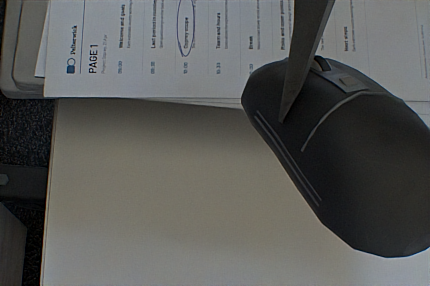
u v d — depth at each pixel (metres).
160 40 0.613
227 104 0.602
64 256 0.612
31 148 1.416
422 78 0.609
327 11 0.332
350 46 0.615
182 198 0.626
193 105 0.646
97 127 0.640
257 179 0.631
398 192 0.302
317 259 0.615
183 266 0.612
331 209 0.312
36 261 1.363
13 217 1.215
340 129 0.316
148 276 0.610
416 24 0.621
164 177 0.630
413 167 0.308
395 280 0.612
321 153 0.317
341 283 0.611
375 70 0.610
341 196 0.308
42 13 0.623
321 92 0.333
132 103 0.646
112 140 0.637
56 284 0.606
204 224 0.621
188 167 0.633
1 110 1.433
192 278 0.610
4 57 0.633
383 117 0.319
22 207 1.387
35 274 1.357
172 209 0.624
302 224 0.623
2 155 1.411
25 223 1.380
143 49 0.611
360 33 0.618
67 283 0.607
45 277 0.607
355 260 0.616
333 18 0.621
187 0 0.622
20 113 1.432
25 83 0.608
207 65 0.608
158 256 0.614
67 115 0.642
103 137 0.638
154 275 0.610
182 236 0.618
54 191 0.625
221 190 0.628
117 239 0.617
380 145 0.309
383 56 0.613
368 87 0.338
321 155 0.317
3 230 1.157
